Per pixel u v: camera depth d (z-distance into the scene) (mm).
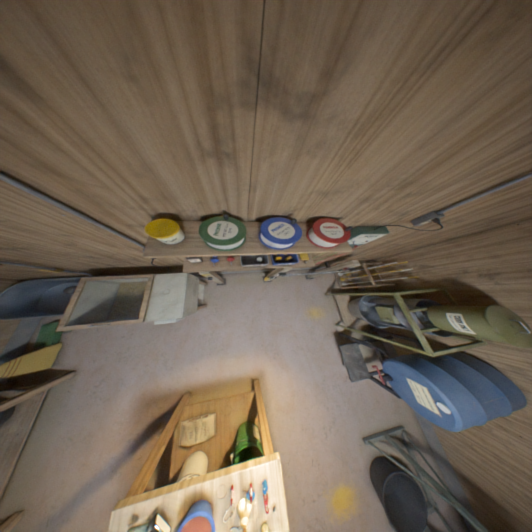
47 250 775
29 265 931
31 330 1438
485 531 856
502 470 1064
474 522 890
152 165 344
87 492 1070
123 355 1470
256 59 201
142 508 642
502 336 775
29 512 1000
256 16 170
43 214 485
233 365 1566
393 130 310
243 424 1217
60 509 1022
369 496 1264
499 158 409
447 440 1351
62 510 1021
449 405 857
